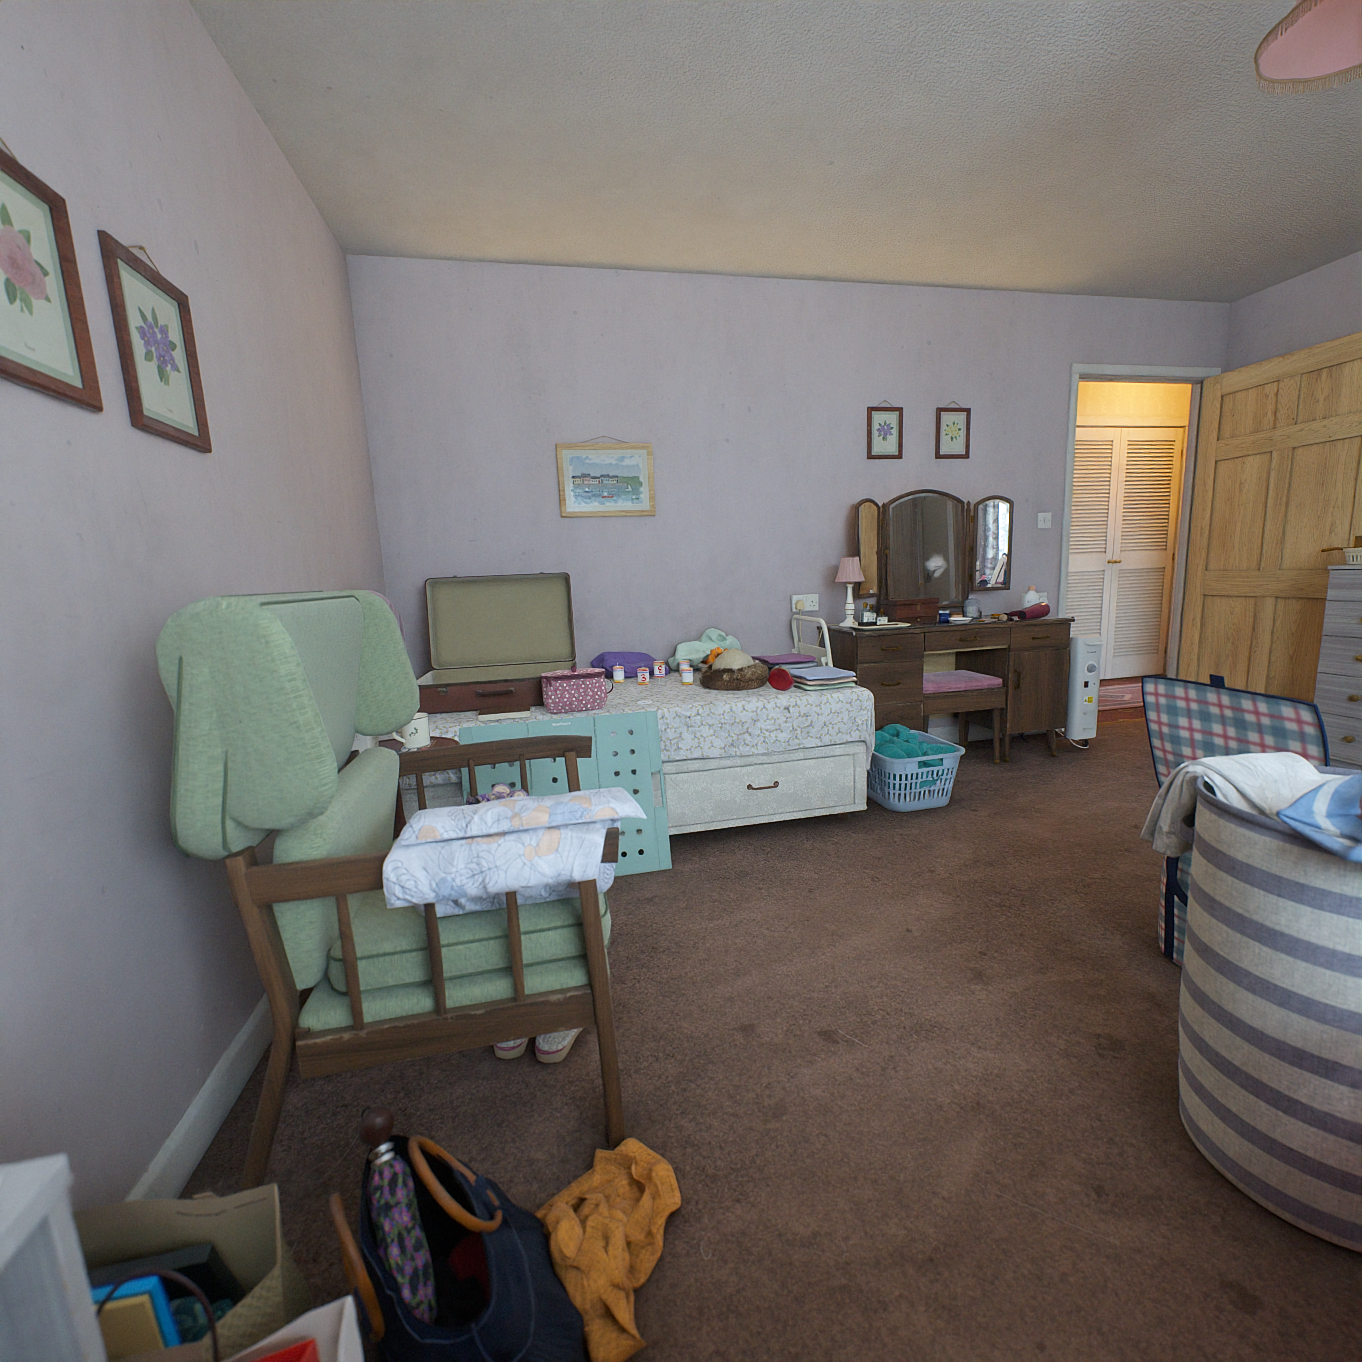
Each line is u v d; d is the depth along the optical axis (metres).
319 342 2.257
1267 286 3.419
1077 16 1.656
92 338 1.082
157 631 1.198
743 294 3.050
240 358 1.630
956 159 2.224
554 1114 1.243
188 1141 1.146
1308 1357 0.821
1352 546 3.052
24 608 0.898
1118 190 2.456
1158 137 2.153
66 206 1.018
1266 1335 0.846
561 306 2.888
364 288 2.713
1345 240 2.940
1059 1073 1.289
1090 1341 0.847
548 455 2.973
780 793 2.502
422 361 2.802
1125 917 1.832
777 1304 0.906
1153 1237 0.973
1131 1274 0.924
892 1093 1.258
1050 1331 0.860
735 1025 1.465
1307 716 1.208
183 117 1.440
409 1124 1.235
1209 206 2.599
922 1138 1.157
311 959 1.061
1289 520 3.313
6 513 0.880
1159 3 1.628
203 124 1.531
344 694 1.387
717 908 1.978
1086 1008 1.471
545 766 2.216
